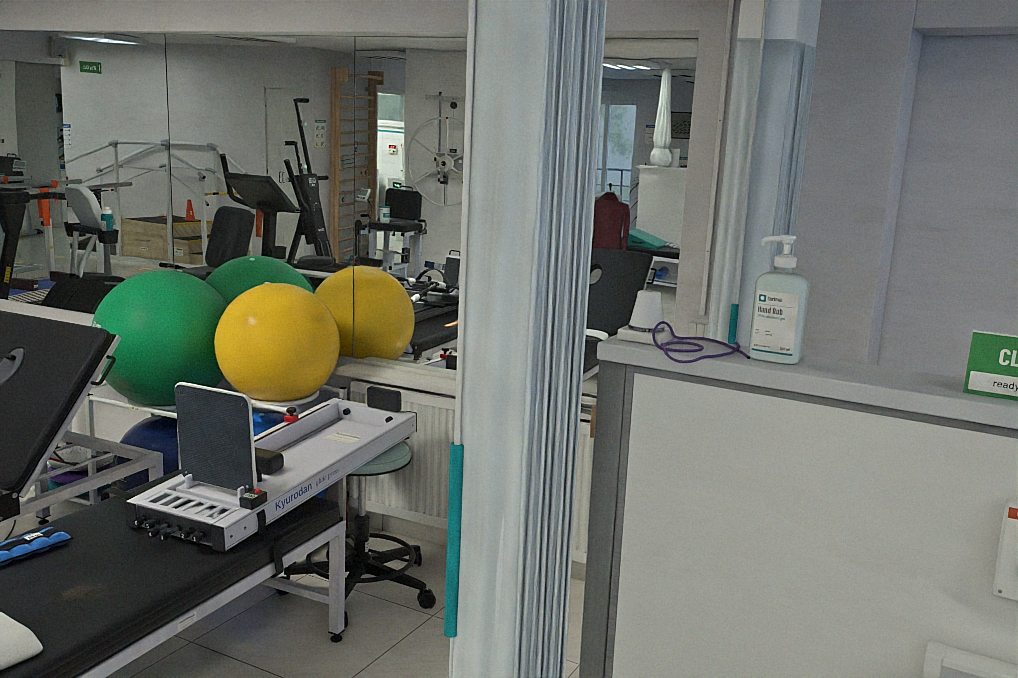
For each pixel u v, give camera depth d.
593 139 1.512
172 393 4.086
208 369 4.114
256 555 2.914
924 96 3.054
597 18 1.450
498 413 1.443
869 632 1.508
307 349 3.801
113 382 4.073
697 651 1.656
